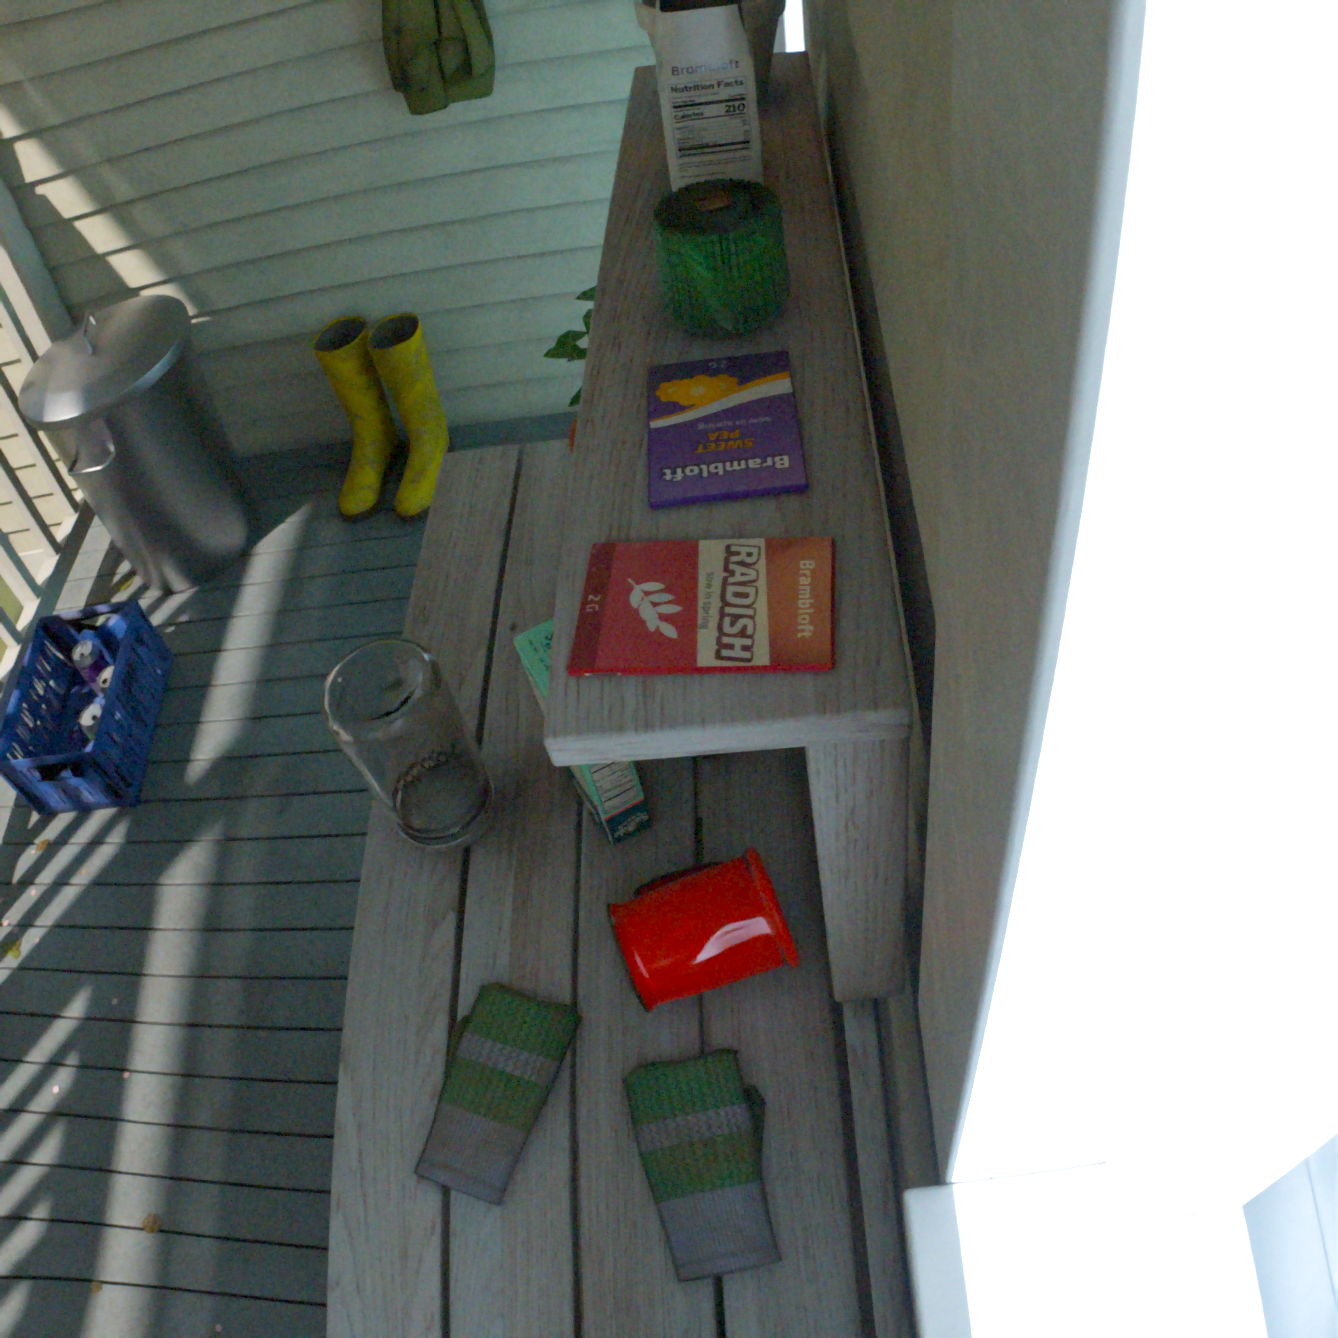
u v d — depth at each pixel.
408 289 2.298
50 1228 1.392
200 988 1.691
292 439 2.562
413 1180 0.720
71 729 2.035
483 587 1.084
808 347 0.616
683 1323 0.660
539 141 2.072
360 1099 0.759
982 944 0.311
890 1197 0.636
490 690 1.003
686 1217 0.696
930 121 0.361
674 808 0.921
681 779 0.939
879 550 0.516
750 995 0.817
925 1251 0.501
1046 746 0.225
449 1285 0.686
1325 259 0.141
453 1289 0.669
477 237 2.224
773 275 0.605
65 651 2.089
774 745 0.469
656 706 0.464
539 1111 0.747
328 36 1.811
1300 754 0.238
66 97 1.774
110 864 1.842
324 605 2.247
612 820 0.872
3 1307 1.312
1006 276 0.194
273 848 1.873
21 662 2.003
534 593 1.076
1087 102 0.129
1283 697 0.220
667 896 0.780
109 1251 1.378
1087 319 0.147
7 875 1.816
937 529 0.432
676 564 0.508
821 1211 0.712
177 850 1.866
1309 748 0.236
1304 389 0.159
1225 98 0.122
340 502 2.380
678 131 0.642
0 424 2.356
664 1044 0.793
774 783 0.935
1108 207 0.134
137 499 2.055
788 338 0.622
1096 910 0.287
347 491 2.388
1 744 1.809
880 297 0.559
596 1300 0.669
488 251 2.250
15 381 2.271
